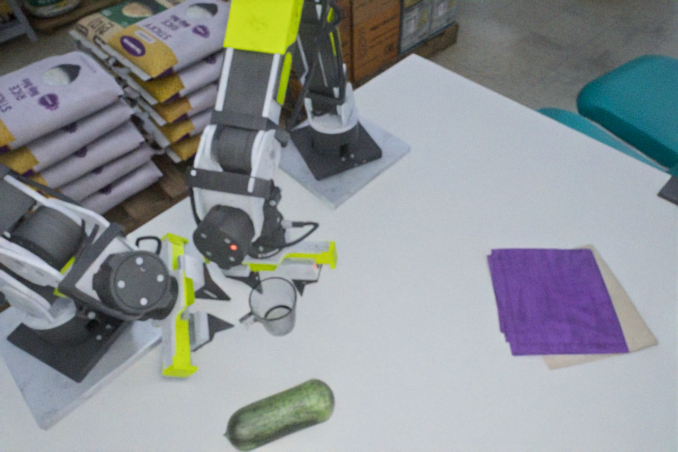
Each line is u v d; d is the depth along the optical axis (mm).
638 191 833
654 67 1731
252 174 469
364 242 789
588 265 722
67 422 623
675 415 595
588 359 643
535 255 739
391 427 601
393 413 612
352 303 717
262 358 668
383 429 600
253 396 634
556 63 2624
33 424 624
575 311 678
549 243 771
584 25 2863
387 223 813
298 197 861
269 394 635
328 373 650
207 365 665
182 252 608
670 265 734
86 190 1759
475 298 713
